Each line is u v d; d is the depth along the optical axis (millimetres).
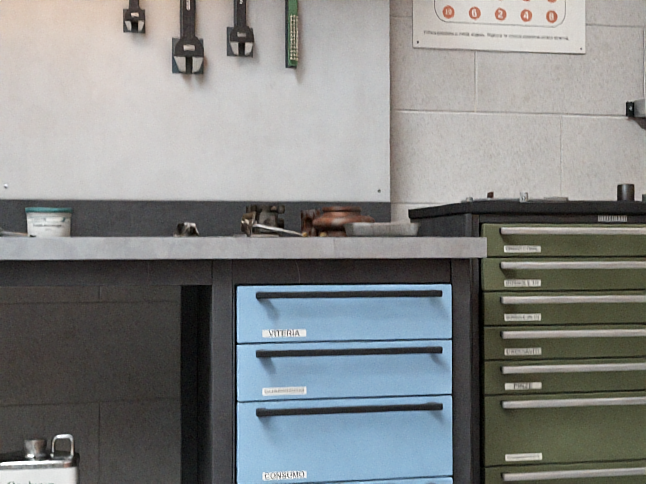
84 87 2666
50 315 2732
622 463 2463
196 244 2045
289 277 2130
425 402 2163
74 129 2660
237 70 2750
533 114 3030
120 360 2769
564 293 2436
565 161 3047
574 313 2441
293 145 2780
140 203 2685
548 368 2389
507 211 2416
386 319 2147
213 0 2739
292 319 2105
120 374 2768
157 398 2790
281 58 2776
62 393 2736
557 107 3043
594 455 2448
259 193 2759
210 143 2733
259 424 2088
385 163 2834
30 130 2637
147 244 2025
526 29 3020
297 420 2105
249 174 2754
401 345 2153
